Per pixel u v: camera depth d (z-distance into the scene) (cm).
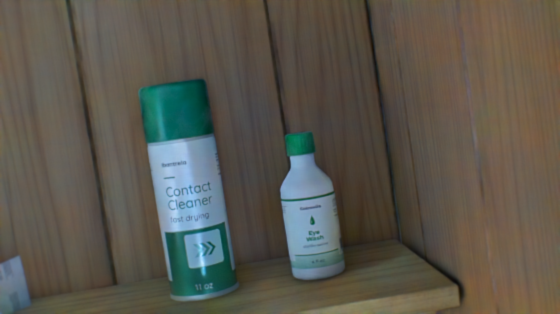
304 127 92.0
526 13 48.9
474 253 66.7
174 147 77.5
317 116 92.0
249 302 75.1
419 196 82.0
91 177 90.3
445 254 75.6
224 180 91.6
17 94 89.0
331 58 91.7
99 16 89.2
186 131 77.6
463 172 66.2
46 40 88.9
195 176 78.0
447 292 70.6
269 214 92.3
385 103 90.8
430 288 70.8
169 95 77.2
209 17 90.3
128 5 89.4
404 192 88.3
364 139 92.7
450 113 67.2
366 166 92.9
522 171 53.5
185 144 77.6
